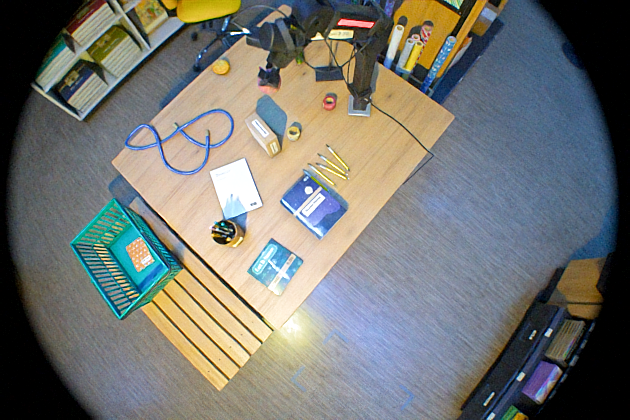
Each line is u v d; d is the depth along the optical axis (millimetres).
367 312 1636
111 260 1236
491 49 2049
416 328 1608
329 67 1093
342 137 1078
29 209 1827
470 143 1864
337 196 1026
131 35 1980
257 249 988
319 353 1589
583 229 1709
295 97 1122
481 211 1757
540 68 2011
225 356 1183
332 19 570
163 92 2008
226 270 974
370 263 1699
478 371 1537
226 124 1101
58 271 1718
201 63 2057
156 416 1508
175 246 1296
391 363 1567
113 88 1987
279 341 1609
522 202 1764
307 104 1114
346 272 1690
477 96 1948
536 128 1886
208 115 1113
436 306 1633
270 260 971
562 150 1844
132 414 1507
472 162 1833
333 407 1517
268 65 763
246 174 1039
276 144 993
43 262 1733
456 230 1733
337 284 1676
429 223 1747
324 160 1058
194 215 1021
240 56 1176
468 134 1880
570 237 1700
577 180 1791
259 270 964
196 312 1227
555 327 1257
